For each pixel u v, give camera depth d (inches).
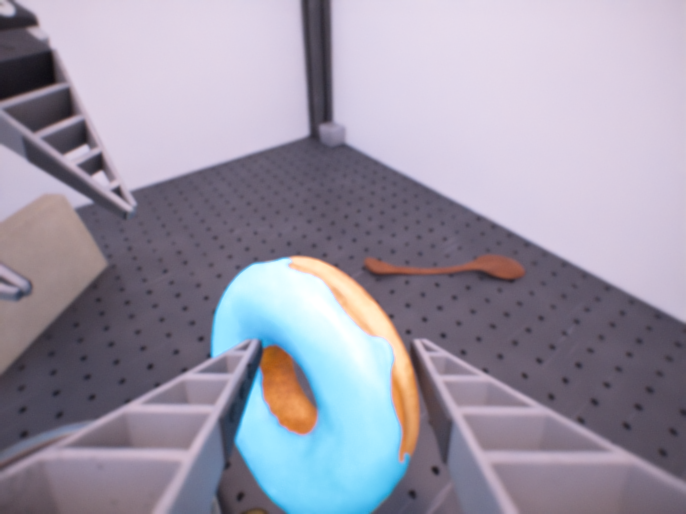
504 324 13.57
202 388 3.44
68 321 13.97
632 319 13.67
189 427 2.95
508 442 2.99
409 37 18.09
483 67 15.62
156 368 12.32
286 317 3.83
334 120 26.78
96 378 12.06
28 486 2.35
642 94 11.65
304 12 21.81
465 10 15.18
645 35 10.99
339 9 21.29
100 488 2.48
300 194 21.16
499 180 17.42
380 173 23.05
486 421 2.91
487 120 16.56
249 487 9.52
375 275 15.74
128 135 20.02
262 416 5.05
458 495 2.72
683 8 10.11
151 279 15.74
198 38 19.49
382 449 3.34
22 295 3.73
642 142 12.19
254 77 22.66
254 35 21.23
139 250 17.31
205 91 21.28
